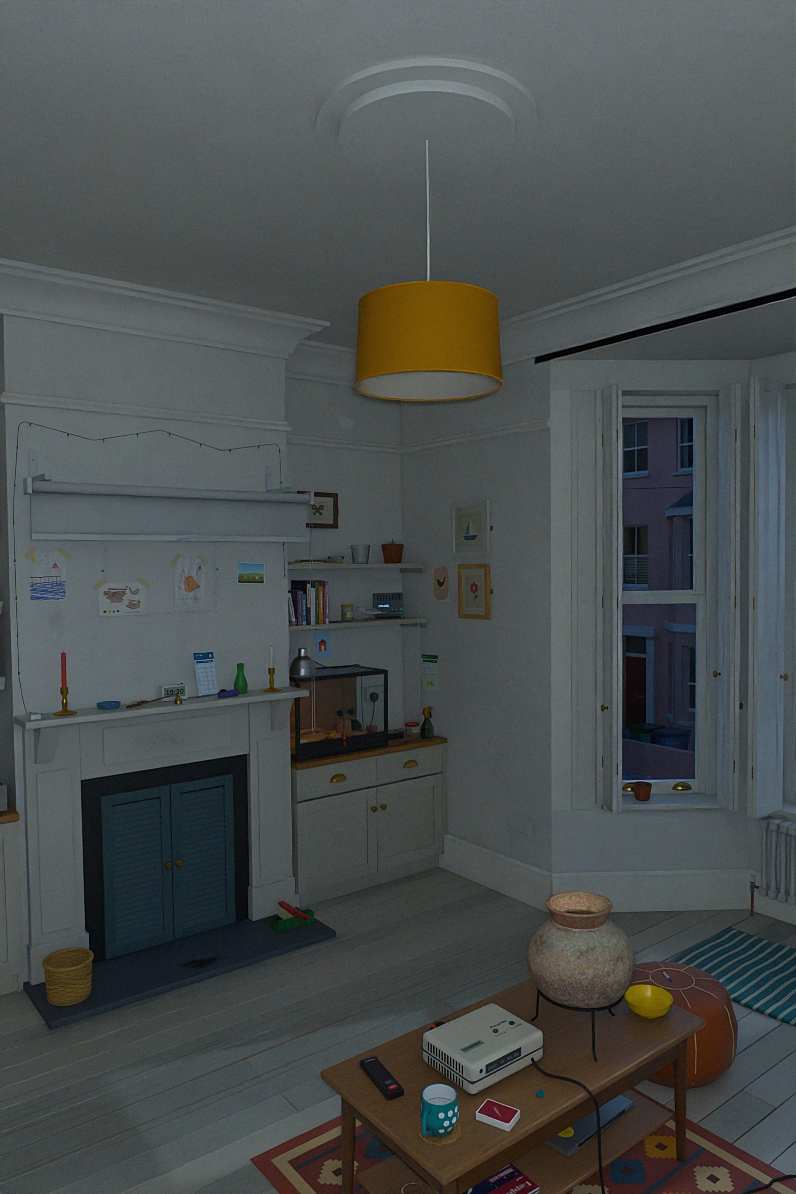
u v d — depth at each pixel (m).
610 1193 2.300
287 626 4.210
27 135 2.290
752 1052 2.969
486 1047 2.120
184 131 2.286
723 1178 2.348
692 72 2.025
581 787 4.185
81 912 3.568
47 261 3.250
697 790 4.348
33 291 3.372
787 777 4.177
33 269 3.280
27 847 3.438
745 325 3.519
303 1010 3.296
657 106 2.180
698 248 3.185
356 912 4.233
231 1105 2.709
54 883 3.490
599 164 2.503
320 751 4.331
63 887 3.513
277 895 4.142
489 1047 2.120
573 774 4.187
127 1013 3.278
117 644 3.684
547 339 4.065
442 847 4.815
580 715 4.171
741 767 4.204
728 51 1.939
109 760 3.627
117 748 3.648
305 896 4.313
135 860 3.724
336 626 4.523
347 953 3.784
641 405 4.258
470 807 4.670
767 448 3.882
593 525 4.142
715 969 3.575
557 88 2.095
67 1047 3.045
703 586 4.352
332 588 4.786
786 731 4.174
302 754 4.266
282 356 4.140
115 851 3.670
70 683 3.564
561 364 4.110
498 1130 1.939
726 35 1.879
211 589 3.953
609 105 2.175
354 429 4.853
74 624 3.568
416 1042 2.307
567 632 4.160
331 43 1.903
